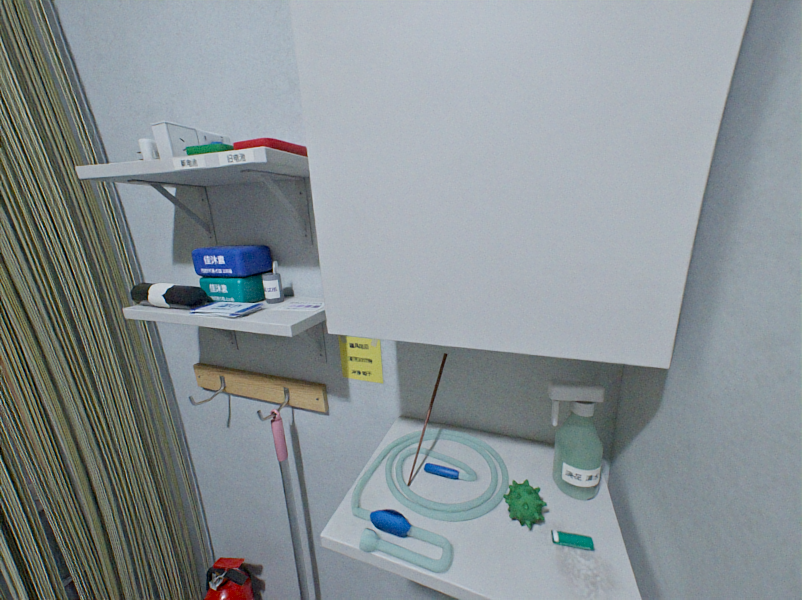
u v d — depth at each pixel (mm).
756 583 231
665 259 288
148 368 922
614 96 271
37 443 716
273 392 807
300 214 658
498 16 284
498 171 315
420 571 398
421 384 670
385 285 389
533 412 602
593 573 392
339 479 831
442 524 454
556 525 449
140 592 956
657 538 379
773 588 217
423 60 312
